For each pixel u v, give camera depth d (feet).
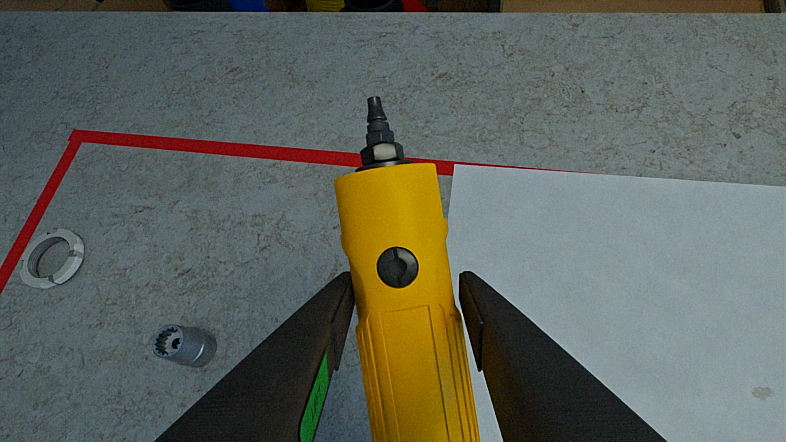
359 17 1.612
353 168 1.333
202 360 1.103
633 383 0.985
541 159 1.260
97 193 1.425
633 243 1.119
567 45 1.425
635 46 1.387
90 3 3.013
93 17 1.827
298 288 1.191
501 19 1.513
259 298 1.194
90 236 1.357
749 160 1.174
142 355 1.170
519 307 1.090
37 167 1.509
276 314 1.168
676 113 1.265
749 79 1.280
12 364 1.209
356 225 0.446
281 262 1.231
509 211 1.203
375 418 0.469
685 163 1.195
